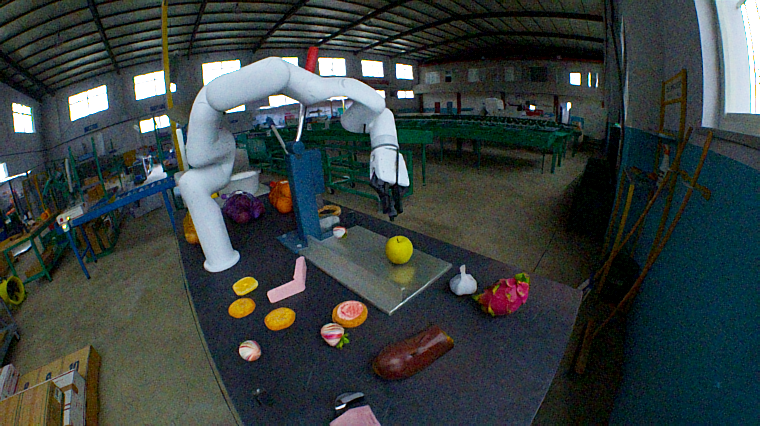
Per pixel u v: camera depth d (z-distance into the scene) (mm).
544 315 469
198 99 522
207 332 484
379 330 495
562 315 457
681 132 728
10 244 1212
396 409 335
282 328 505
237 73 454
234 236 940
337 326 464
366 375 399
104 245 2573
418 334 416
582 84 19793
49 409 348
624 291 1380
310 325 515
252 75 464
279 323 512
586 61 18384
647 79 1097
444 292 585
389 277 638
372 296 576
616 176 2990
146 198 4038
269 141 6290
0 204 3338
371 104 613
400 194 680
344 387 377
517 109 21343
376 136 689
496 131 4719
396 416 324
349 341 472
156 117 15580
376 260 713
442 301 558
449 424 301
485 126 5349
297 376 397
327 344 467
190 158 579
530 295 534
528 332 437
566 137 4794
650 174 1135
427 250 764
